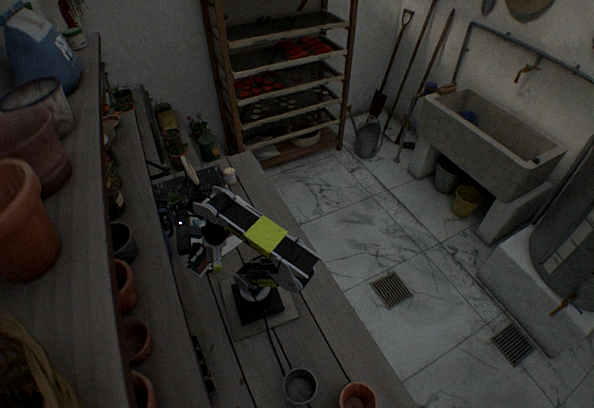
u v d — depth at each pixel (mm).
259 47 2371
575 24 1523
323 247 2200
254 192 1373
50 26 604
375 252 2165
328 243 2223
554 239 1488
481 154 1923
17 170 308
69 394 219
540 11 1687
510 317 1807
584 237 1300
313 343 930
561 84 1744
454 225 2315
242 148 2424
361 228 2311
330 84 2948
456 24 2278
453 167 2569
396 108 3266
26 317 293
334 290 1048
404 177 2684
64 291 315
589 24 1443
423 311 1864
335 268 2083
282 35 1988
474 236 2240
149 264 687
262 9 2223
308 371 815
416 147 2520
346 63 2359
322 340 935
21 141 428
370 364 884
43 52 550
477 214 2384
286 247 680
